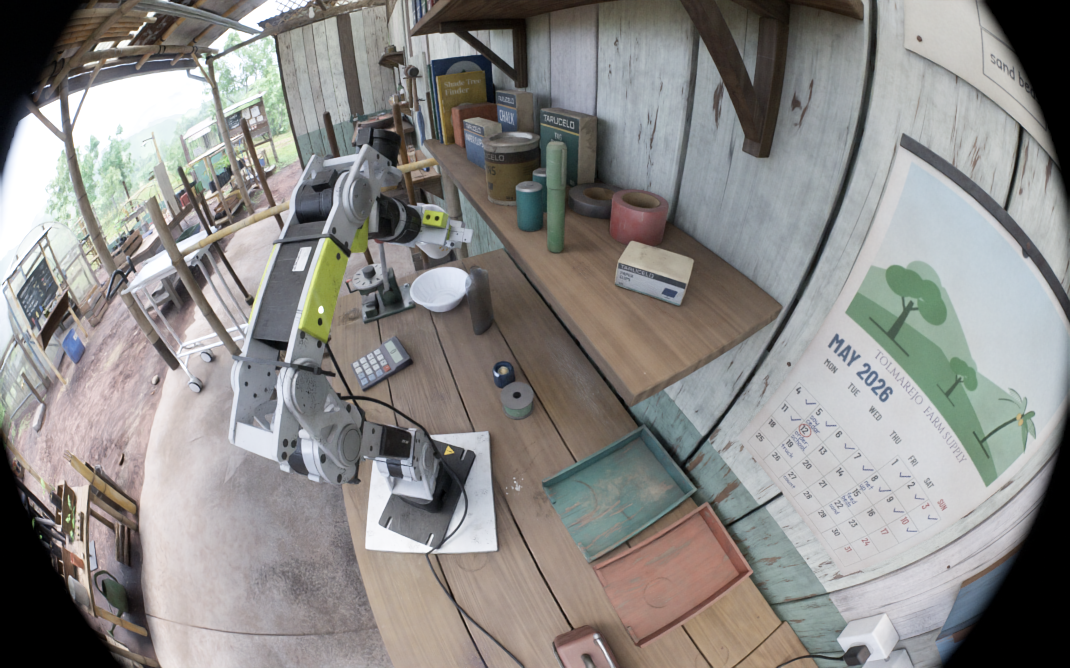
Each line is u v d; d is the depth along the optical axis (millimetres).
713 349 270
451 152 734
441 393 760
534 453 647
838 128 185
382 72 3657
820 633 219
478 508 543
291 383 203
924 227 133
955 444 105
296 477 1236
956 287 111
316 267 242
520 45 602
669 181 420
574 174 511
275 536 990
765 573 374
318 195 267
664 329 290
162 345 1528
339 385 771
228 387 1596
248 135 870
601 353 274
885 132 142
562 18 465
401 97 2585
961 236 98
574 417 707
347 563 973
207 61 2154
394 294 963
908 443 163
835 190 214
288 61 2895
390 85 3831
